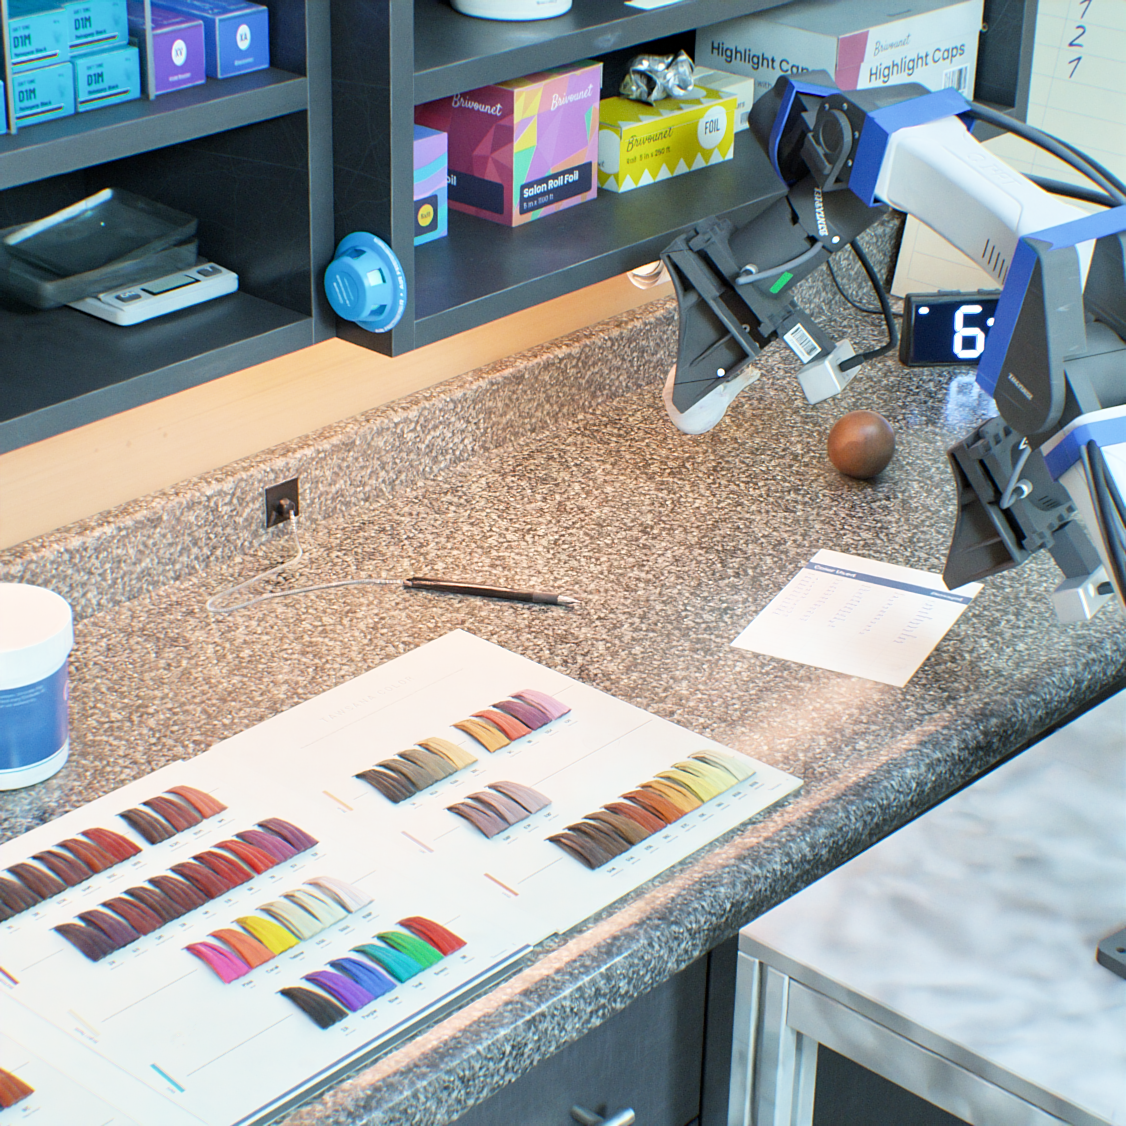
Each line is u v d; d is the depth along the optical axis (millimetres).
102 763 1819
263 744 1842
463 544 2152
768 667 1971
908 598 2081
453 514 2205
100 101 1625
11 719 1756
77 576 1993
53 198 1882
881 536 2186
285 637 1996
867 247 2691
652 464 2310
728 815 1770
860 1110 1994
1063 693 1971
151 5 1714
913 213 1750
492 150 1946
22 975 1581
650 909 1669
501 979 1596
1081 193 1777
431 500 2229
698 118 2080
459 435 2286
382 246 1732
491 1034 1545
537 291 1863
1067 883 1682
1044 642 2019
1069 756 1830
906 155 1739
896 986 1574
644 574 2110
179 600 2048
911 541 2179
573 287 1892
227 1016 1548
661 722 1884
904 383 2498
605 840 1724
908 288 2704
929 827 1740
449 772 1803
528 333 2355
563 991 1587
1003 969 1593
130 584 2038
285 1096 1481
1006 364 1659
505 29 1815
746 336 1863
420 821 1754
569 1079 1665
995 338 1663
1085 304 1679
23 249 1876
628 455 2326
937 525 2209
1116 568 1560
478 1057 1531
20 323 1752
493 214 1966
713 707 1913
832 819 1775
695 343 1881
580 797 1787
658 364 2477
